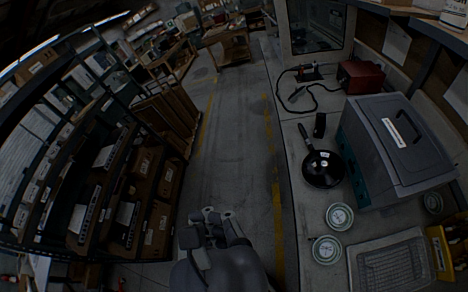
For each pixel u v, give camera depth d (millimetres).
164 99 1654
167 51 3080
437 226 197
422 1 253
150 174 1336
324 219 414
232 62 3080
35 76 386
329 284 289
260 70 2798
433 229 209
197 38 4936
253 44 3881
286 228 1144
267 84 2436
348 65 642
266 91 2327
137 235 971
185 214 1500
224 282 96
